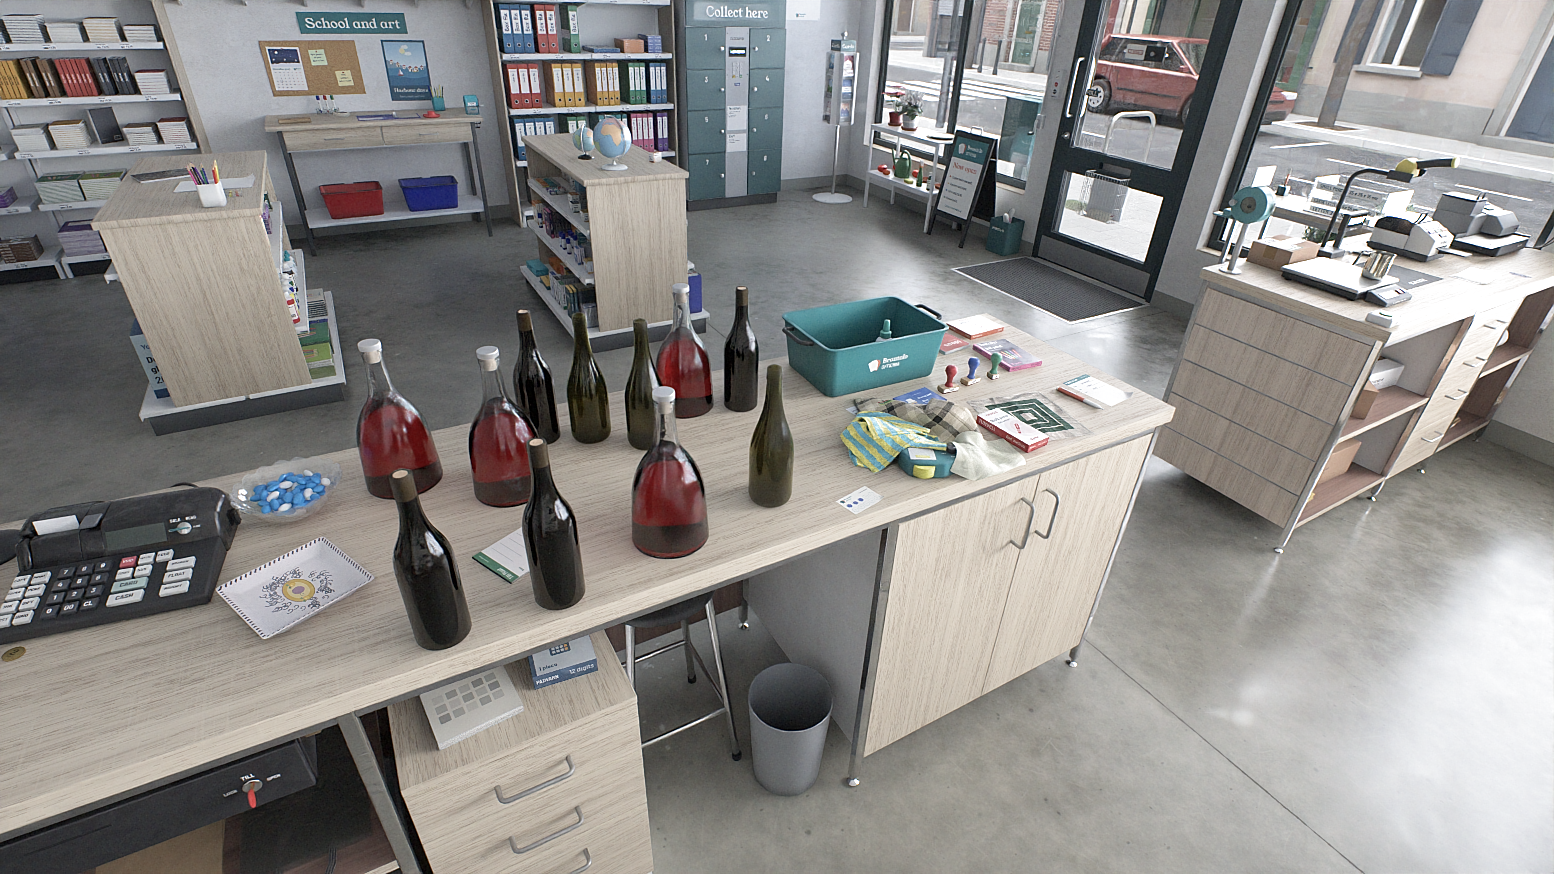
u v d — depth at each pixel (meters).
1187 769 2.055
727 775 1.986
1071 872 1.798
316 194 5.643
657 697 2.193
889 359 1.849
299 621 1.131
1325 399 2.623
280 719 0.998
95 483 2.955
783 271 5.503
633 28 6.190
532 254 5.602
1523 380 3.578
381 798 1.169
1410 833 1.912
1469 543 2.998
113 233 2.866
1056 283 5.529
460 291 4.898
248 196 3.206
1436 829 1.923
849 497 1.481
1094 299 5.272
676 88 6.403
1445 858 1.856
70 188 4.642
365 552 1.281
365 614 1.158
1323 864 1.834
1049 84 5.538
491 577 1.242
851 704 1.912
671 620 1.643
